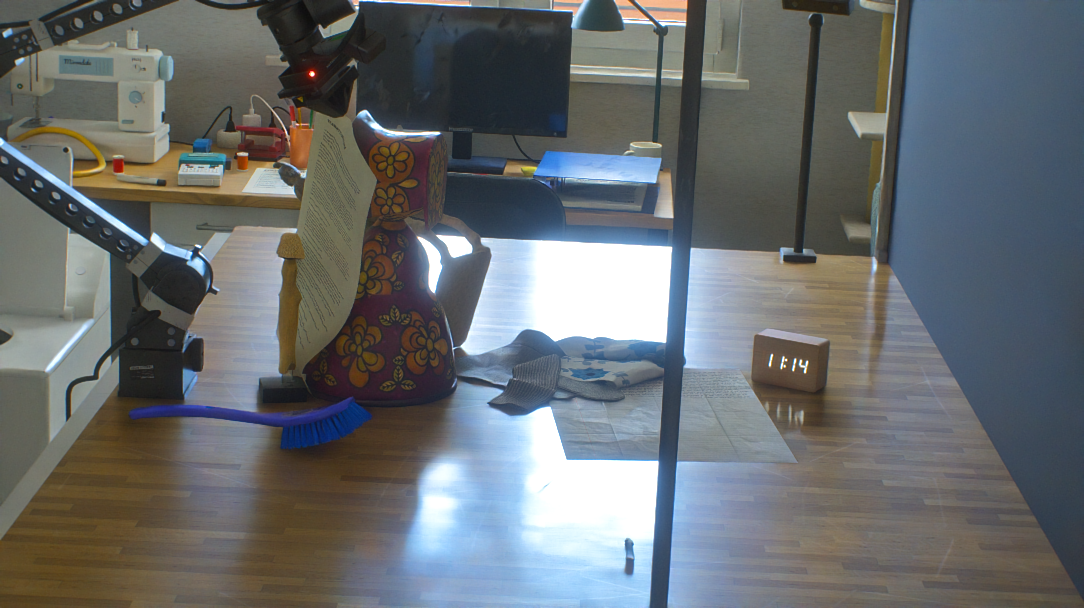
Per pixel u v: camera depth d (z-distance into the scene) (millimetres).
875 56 5493
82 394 4017
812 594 2280
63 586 2208
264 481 2547
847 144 5554
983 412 2889
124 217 5690
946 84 3306
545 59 5348
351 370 2847
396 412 2834
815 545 2424
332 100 2808
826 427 2856
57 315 4079
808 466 2695
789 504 2553
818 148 5560
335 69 2774
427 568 2302
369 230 2887
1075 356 2386
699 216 5620
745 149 5569
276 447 2671
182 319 2816
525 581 2279
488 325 3282
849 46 5489
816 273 3716
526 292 3492
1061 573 2374
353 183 2764
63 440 2669
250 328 3203
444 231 4293
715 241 5635
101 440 2667
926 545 2440
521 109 5383
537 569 2314
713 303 3478
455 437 2743
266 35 5549
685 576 2314
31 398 3745
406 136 2845
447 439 2733
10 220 4066
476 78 5368
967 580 2340
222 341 3127
